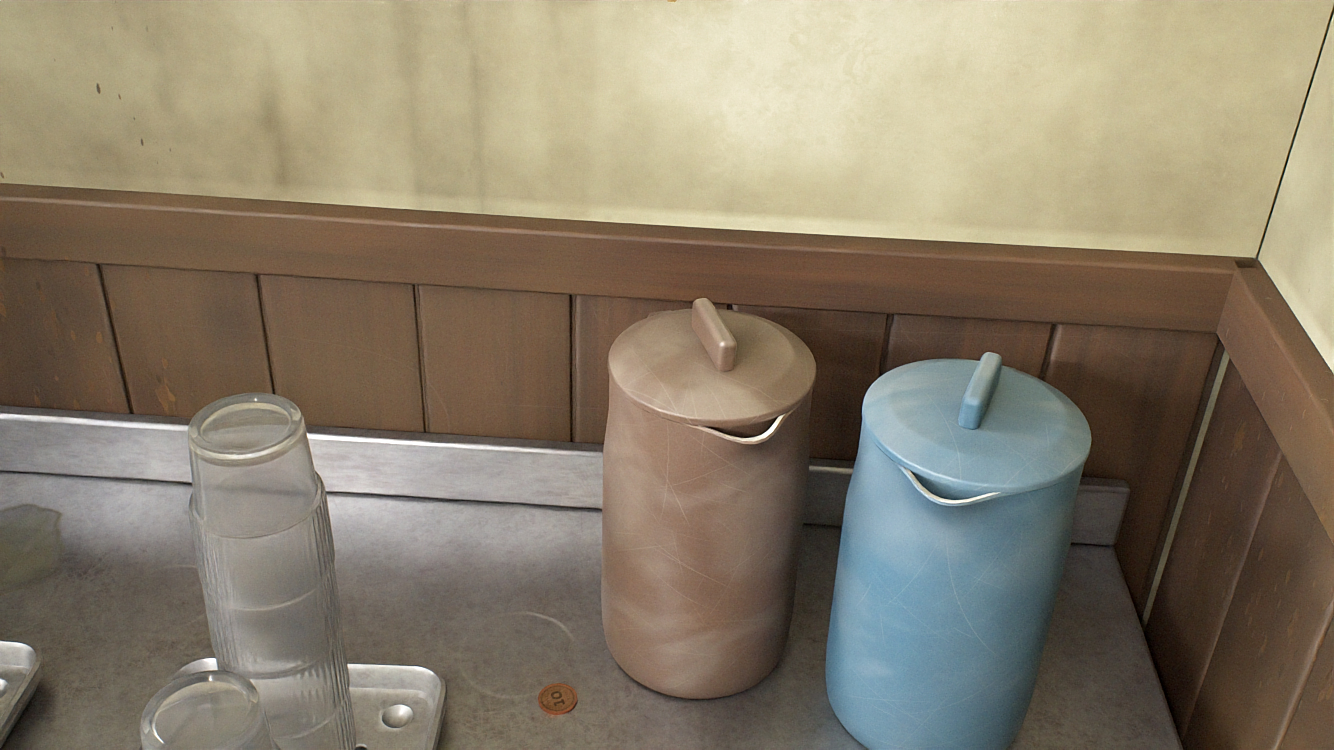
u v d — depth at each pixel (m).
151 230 0.852
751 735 0.784
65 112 0.834
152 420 0.943
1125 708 0.814
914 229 0.837
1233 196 0.812
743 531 0.735
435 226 0.837
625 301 0.878
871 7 0.764
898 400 0.701
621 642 0.806
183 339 0.918
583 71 0.796
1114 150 0.801
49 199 0.847
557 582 0.889
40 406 0.957
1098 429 0.907
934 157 0.810
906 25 0.769
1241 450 0.837
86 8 0.797
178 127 0.834
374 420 0.944
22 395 0.953
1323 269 0.741
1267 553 0.789
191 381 0.936
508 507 0.954
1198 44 0.764
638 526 0.747
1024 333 0.871
